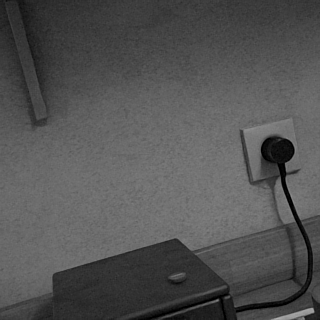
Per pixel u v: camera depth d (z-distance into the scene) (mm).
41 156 688
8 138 677
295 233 760
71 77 688
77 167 700
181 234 741
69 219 703
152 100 716
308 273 715
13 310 677
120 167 713
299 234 762
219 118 740
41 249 698
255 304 691
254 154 745
